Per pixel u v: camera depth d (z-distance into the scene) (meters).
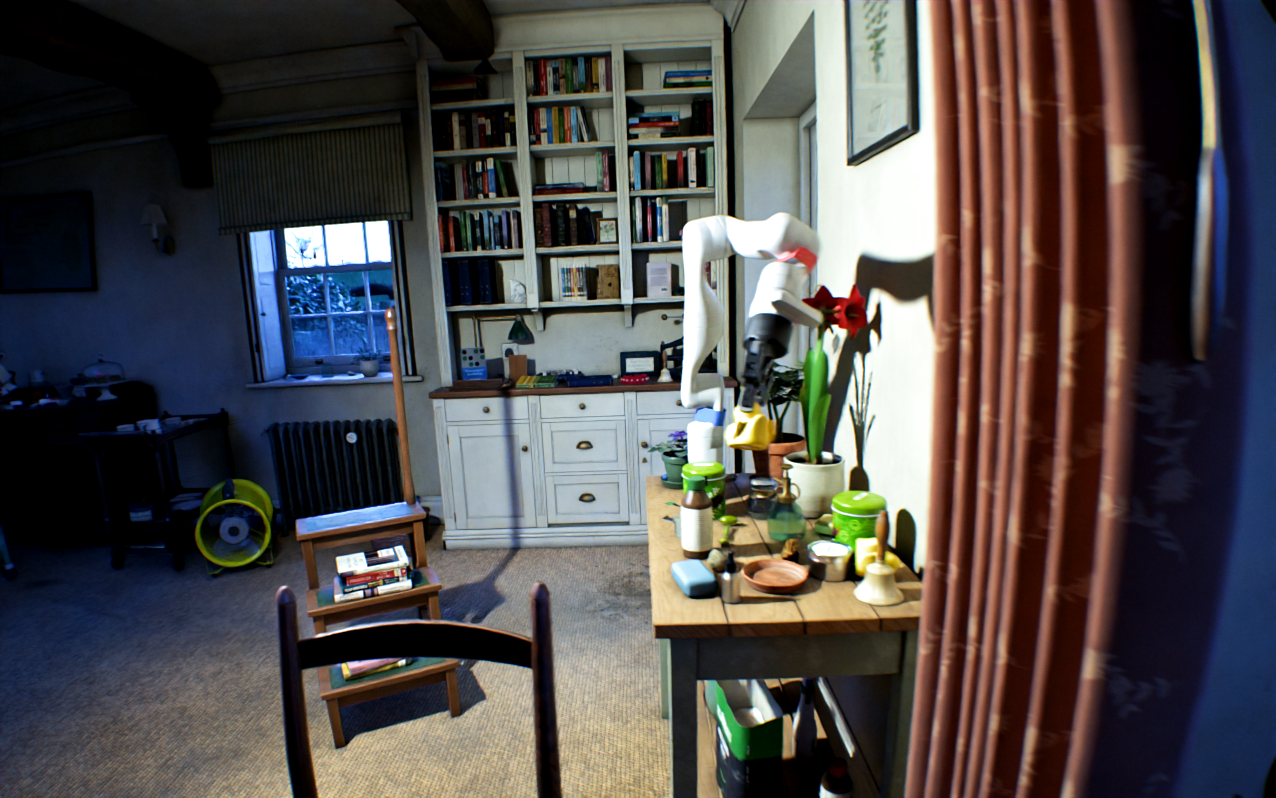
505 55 3.217
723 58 3.175
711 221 1.381
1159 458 0.490
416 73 3.243
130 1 2.482
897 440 1.358
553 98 3.264
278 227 3.595
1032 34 0.551
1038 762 0.627
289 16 2.890
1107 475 0.510
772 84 2.493
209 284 3.742
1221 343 0.464
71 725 2.012
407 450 2.351
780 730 1.314
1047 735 0.619
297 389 3.849
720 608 1.139
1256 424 0.692
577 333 3.719
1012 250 0.629
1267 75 0.610
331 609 2.038
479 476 3.478
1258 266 0.656
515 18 3.108
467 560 3.388
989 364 0.695
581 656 2.444
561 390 3.339
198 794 1.732
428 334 3.753
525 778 1.816
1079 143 0.512
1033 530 0.645
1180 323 0.467
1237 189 0.440
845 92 1.565
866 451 1.551
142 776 1.791
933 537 0.854
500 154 3.370
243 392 3.866
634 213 3.380
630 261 3.393
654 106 3.448
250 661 2.459
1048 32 0.546
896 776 1.168
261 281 3.794
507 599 2.932
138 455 3.732
